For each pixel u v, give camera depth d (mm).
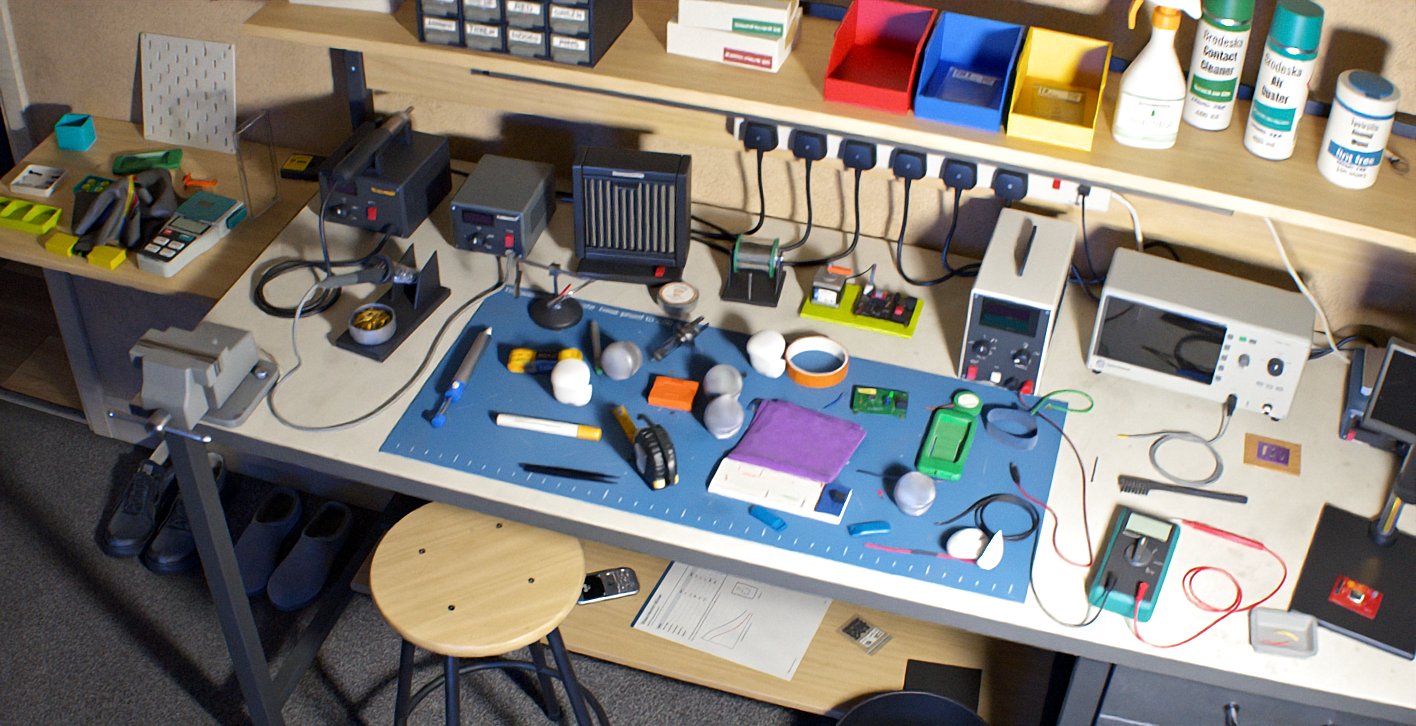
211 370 1878
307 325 2127
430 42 1998
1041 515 1879
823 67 1971
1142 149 1847
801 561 1814
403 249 2271
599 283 2218
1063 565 1818
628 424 1971
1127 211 2141
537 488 1892
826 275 2162
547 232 2312
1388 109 1726
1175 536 1813
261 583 2909
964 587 1786
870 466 1939
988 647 2639
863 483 1915
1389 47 1895
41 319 3563
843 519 1866
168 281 2282
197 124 2610
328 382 2035
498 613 2103
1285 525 1876
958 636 2657
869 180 2287
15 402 3324
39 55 2617
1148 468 1952
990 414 2000
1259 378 1983
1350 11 1883
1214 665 1700
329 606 2686
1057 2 2014
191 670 2767
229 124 2538
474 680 2787
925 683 2563
